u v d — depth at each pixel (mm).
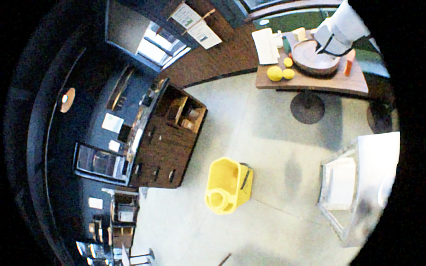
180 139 1680
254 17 669
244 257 739
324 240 307
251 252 732
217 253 957
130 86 2685
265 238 734
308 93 685
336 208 343
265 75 588
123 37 1424
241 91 1640
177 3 706
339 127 578
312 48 326
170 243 1532
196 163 1814
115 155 2852
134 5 690
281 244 591
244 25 831
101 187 2410
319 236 372
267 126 1200
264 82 582
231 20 824
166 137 1527
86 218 1904
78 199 1827
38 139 741
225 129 1635
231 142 1491
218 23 911
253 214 951
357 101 404
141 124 1466
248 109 1459
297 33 381
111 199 2618
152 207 2339
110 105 2409
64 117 1555
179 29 1142
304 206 635
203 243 1153
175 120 1656
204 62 1767
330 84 287
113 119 2539
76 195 1798
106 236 2300
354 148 176
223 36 1091
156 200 2302
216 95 2027
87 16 532
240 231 947
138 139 1316
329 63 257
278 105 1160
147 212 2448
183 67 2101
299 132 909
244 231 919
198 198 1536
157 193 2358
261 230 808
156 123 1401
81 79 1697
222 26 940
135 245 2482
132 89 2743
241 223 988
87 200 2035
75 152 1920
